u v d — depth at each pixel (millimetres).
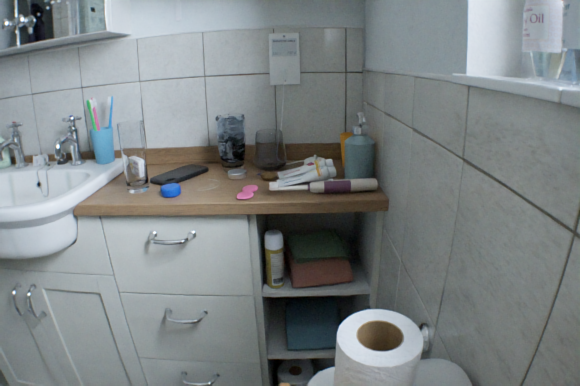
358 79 1027
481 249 369
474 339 372
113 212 778
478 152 374
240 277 855
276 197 799
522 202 292
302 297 1237
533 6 275
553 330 238
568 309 223
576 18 219
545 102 252
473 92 377
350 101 1047
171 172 958
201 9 965
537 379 249
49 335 928
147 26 975
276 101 1045
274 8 969
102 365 971
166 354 938
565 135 230
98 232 816
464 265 410
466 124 403
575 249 220
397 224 713
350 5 967
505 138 317
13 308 909
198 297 874
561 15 260
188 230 815
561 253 236
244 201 780
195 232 816
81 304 896
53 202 704
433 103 501
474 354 369
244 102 1045
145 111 1047
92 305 896
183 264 843
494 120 336
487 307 349
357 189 811
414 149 598
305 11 972
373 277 882
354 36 988
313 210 780
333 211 782
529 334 270
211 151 1077
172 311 888
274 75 1010
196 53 997
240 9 968
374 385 277
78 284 865
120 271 850
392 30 717
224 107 1048
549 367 236
